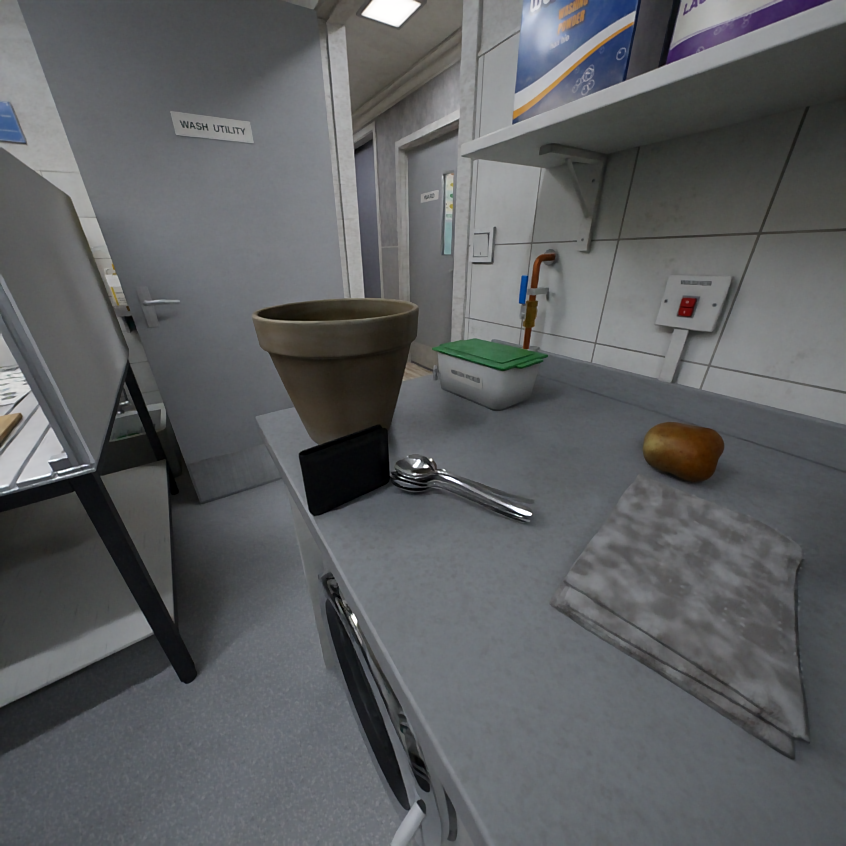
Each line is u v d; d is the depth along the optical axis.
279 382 1.776
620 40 0.457
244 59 1.270
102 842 0.767
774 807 0.192
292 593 1.319
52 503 1.489
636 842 0.182
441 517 0.407
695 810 0.191
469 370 0.684
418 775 0.450
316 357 0.437
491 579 0.329
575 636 0.279
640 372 0.672
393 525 0.397
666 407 0.629
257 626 1.205
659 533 0.347
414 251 3.458
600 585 0.295
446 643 0.276
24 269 0.652
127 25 1.105
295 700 1.002
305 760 0.882
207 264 1.441
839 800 0.193
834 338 0.459
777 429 0.511
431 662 0.264
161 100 1.203
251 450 1.833
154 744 0.919
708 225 0.536
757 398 0.538
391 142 3.206
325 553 0.381
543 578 0.328
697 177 0.533
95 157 1.175
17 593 1.088
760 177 0.478
